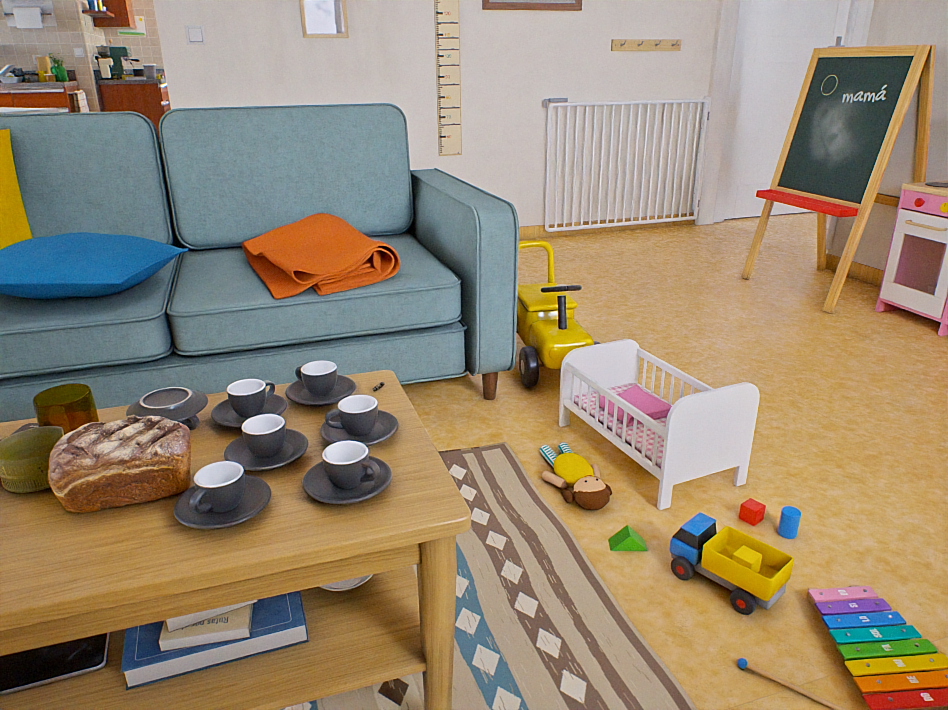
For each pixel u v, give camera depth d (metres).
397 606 1.105
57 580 0.784
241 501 0.909
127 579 0.784
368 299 1.863
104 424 0.927
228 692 0.956
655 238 4.118
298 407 1.177
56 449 0.884
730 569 1.306
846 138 2.833
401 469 0.993
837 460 1.809
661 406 1.834
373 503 0.916
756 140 4.444
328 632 1.056
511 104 3.827
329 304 1.833
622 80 3.977
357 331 1.889
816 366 2.367
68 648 1.021
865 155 2.745
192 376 1.804
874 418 2.019
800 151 3.055
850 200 2.798
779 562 1.328
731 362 2.407
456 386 2.251
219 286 1.873
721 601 1.340
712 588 1.374
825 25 4.297
